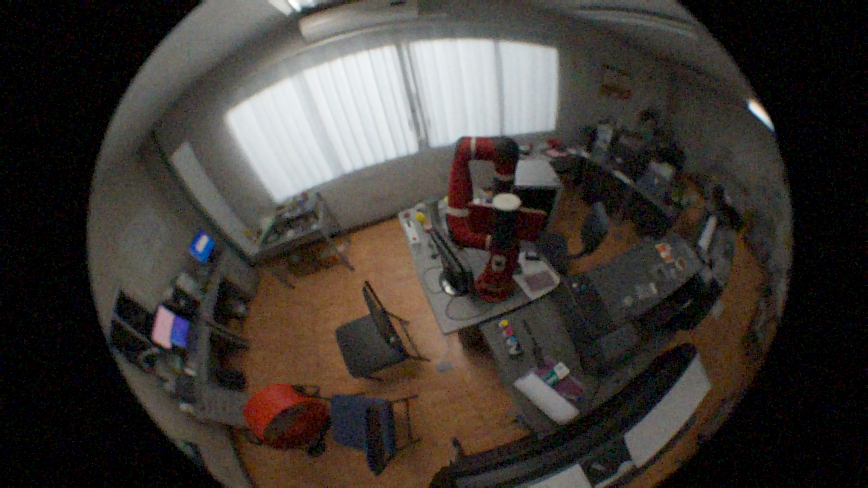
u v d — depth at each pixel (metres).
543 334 0.841
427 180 2.462
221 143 1.193
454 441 0.887
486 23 1.102
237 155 1.382
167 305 0.750
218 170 1.358
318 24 0.715
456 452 0.746
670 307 0.644
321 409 0.957
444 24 1.122
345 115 1.541
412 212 1.595
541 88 1.793
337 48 1.040
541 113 2.058
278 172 1.674
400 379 1.350
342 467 0.674
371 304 0.972
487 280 0.943
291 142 1.530
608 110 2.254
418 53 1.285
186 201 1.305
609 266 0.811
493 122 2.032
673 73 1.361
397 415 1.118
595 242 1.150
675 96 1.857
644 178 1.386
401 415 1.118
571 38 1.286
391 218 2.708
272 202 1.938
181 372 0.499
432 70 1.453
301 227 1.692
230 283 1.671
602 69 1.646
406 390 1.278
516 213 0.623
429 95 1.637
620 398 0.514
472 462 0.490
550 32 1.185
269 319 1.807
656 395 0.338
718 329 0.682
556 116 2.209
